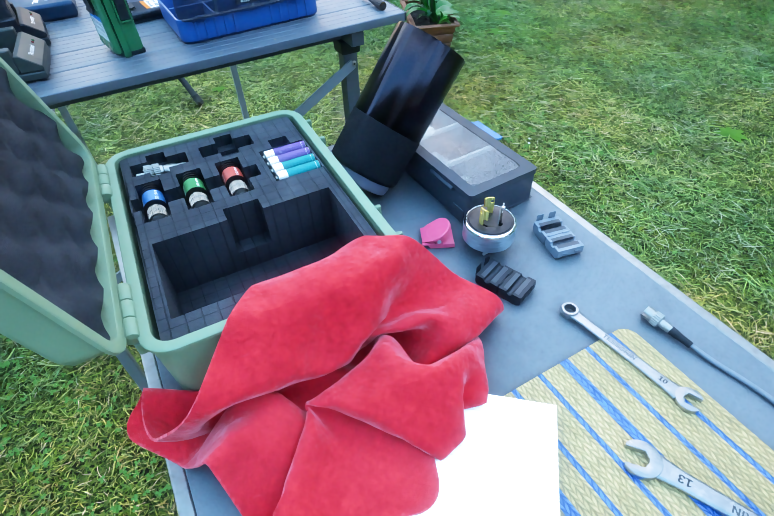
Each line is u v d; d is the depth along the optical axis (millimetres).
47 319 307
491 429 392
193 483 383
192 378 406
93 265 410
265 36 708
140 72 634
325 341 410
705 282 1290
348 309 407
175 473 389
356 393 388
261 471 364
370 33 2540
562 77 2138
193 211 487
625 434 397
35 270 328
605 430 400
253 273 520
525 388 428
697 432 397
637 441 387
